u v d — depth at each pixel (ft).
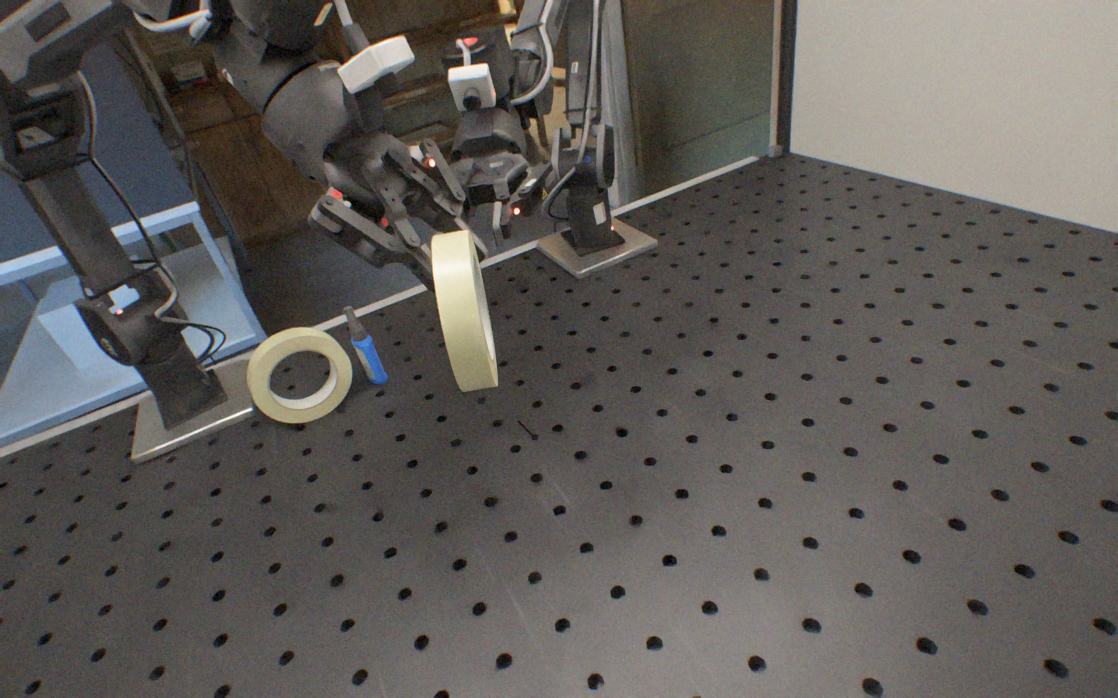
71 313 7.204
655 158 10.007
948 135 2.929
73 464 2.494
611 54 8.957
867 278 2.544
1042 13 2.409
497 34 1.965
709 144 10.409
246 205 11.522
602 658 1.446
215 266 9.576
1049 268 2.372
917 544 1.536
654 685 1.375
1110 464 1.622
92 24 1.448
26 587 1.978
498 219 1.633
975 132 2.813
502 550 1.754
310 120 1.318
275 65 1.316
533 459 2.033
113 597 1.876
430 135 12.867
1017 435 1.753
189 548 1.987
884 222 2.903
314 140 1.330
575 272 2.987
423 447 2.184
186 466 2.345
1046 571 1.423
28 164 1.912
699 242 3.081
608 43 8.887
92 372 7.385
